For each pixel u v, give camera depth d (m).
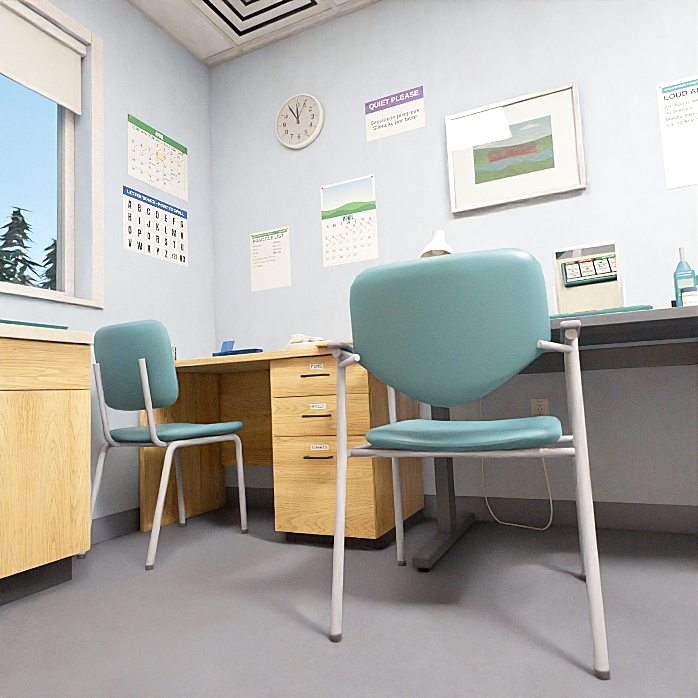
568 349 1.153
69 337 1.679
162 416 2.482
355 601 1.434
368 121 2.627
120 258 2.409
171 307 2.673
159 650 1.202
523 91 2.310
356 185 2.633
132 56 2.577
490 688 0.989
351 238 2.626
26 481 1.535
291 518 2.007
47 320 2.066
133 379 1.967
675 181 2.036
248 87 2.972
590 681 0.999
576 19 2.234
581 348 2.142
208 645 1.215
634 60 2.128
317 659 1.127
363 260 2.592
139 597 1.540
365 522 1.876
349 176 2.656
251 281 2.874
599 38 2.190
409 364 1.250
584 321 1.438
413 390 1.254
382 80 2.611
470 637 1.196
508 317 1.169
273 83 2.898
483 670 1.053
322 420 1.977
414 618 1.310
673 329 1.627
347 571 1.683
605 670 1.004
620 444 2.060
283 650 1.174
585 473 1.107
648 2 2.120
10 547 1.481
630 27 2.143
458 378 1.208
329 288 2.664
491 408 2.280
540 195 2.217
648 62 2.106
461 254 1.187
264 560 1.839
